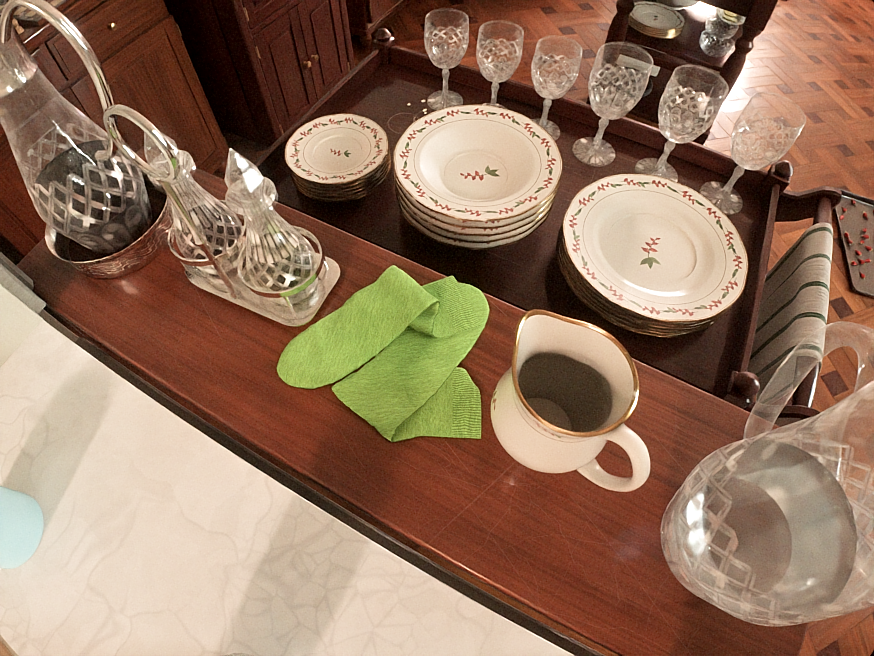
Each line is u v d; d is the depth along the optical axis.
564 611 0.349
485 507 0.389
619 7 1.454
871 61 2.360
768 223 0.672
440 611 0.349
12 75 0.336
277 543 0.374
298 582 0.360
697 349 0.610
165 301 0.493
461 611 0.348
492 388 0.440
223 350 0.464
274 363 0.456
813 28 2.490
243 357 0.460
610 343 0.325
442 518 0.385
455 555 0.371
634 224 0.659
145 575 0.360
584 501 0.389
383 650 0.336
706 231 0.641
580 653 0.463
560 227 0.656
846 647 1.004
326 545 0.373
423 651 0.335
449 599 0.353
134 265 0.505
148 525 0.380
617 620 0.344
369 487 0.398
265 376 0.449
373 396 0.431
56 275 0.515
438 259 0.688
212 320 0.481
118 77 1.263
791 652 0.322
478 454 0.410
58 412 0.430
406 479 0.401
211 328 0.476
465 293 0.489
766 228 0.669
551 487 0.395
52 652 0.327
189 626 0.342
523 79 2.133
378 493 0.395
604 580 0.359
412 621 0.345
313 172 0.710
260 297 0.480
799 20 2.527
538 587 0.358
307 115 0.801
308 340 0.464
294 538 0.376
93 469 0.403
